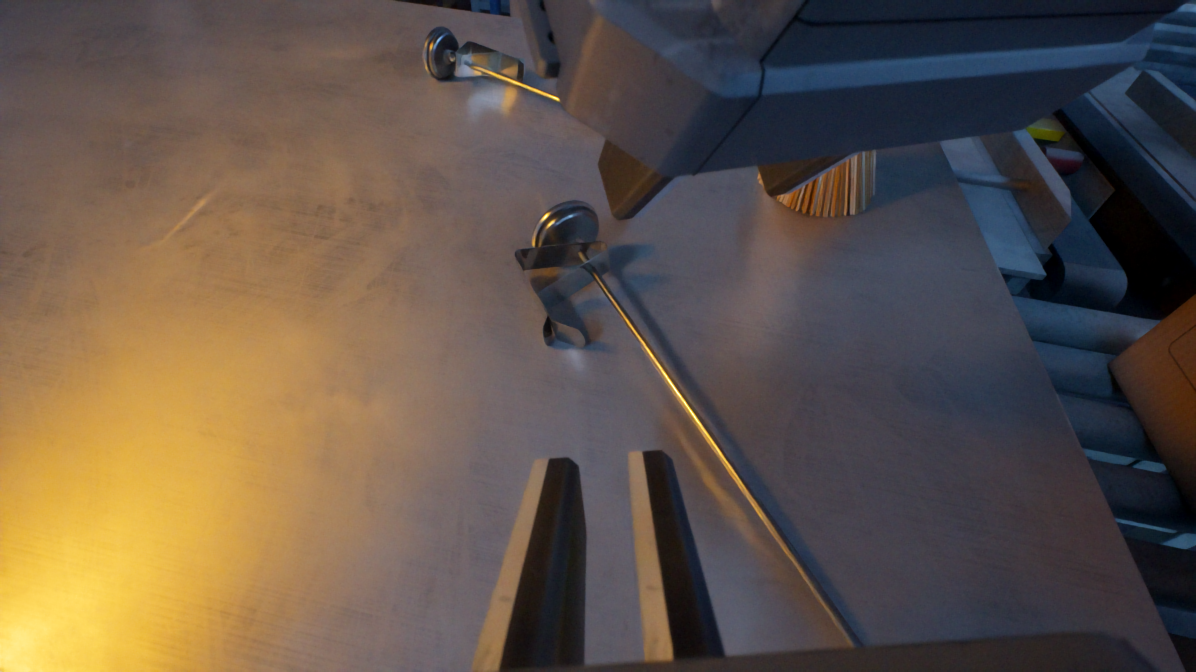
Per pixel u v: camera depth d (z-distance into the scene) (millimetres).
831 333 289
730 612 192
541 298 272
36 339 254
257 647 176
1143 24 88
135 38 487
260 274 293
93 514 201
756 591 197
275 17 541
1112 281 666
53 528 197
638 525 81
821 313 299
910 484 231
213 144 377
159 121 393
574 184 371
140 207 325
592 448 233
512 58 467
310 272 296
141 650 173
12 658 170
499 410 243
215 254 301
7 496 204
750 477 228
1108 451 527
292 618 182
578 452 231
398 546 200
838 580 202
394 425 235
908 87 82
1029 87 95
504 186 364
